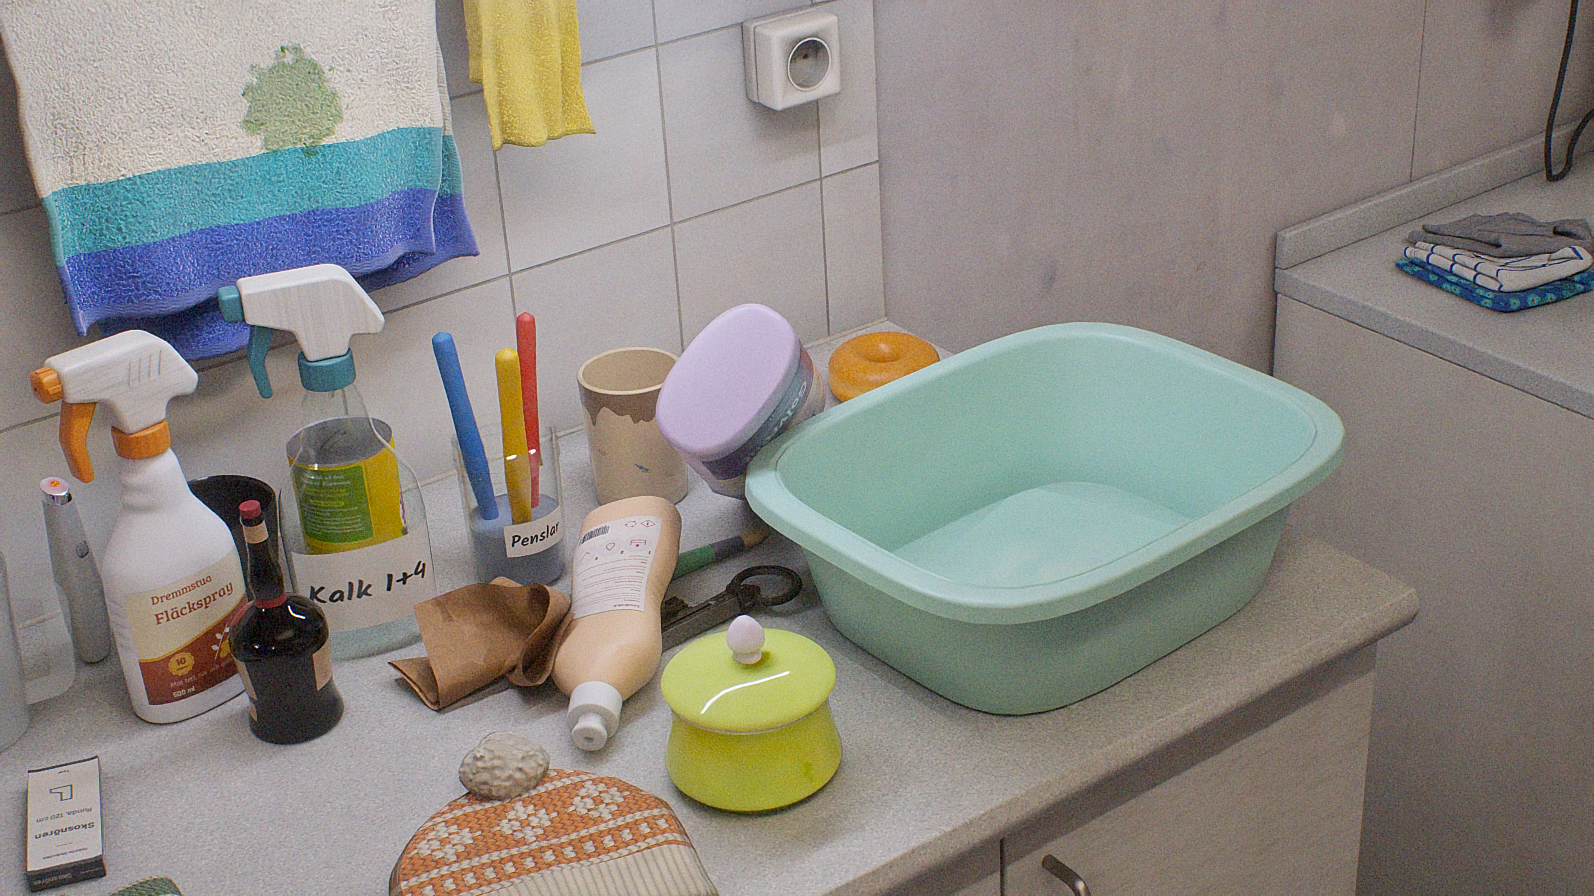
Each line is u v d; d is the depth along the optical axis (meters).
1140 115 2.006
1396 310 2.089
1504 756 2.148
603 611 1.391
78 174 1.344
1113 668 1.358
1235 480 1.510
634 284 1.720
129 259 1.379
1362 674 1.504
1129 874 1.423
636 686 1.366
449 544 1.581
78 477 1.306
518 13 1.492
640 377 1.629
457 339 1.640
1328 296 2.147
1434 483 2.109
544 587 1.378
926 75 1.833
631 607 1.390
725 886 1.217
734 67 1.701
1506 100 2.335
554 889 1.191
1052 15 1.894
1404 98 2.229
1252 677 1.378
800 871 1.226
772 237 1.786
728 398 1.401
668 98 1.675
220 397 1.539
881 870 1.227
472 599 1.406
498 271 1.639
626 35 1.631
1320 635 1.412
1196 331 2.166
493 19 1.485
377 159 1.458
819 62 1.707
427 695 1.395
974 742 1.327
